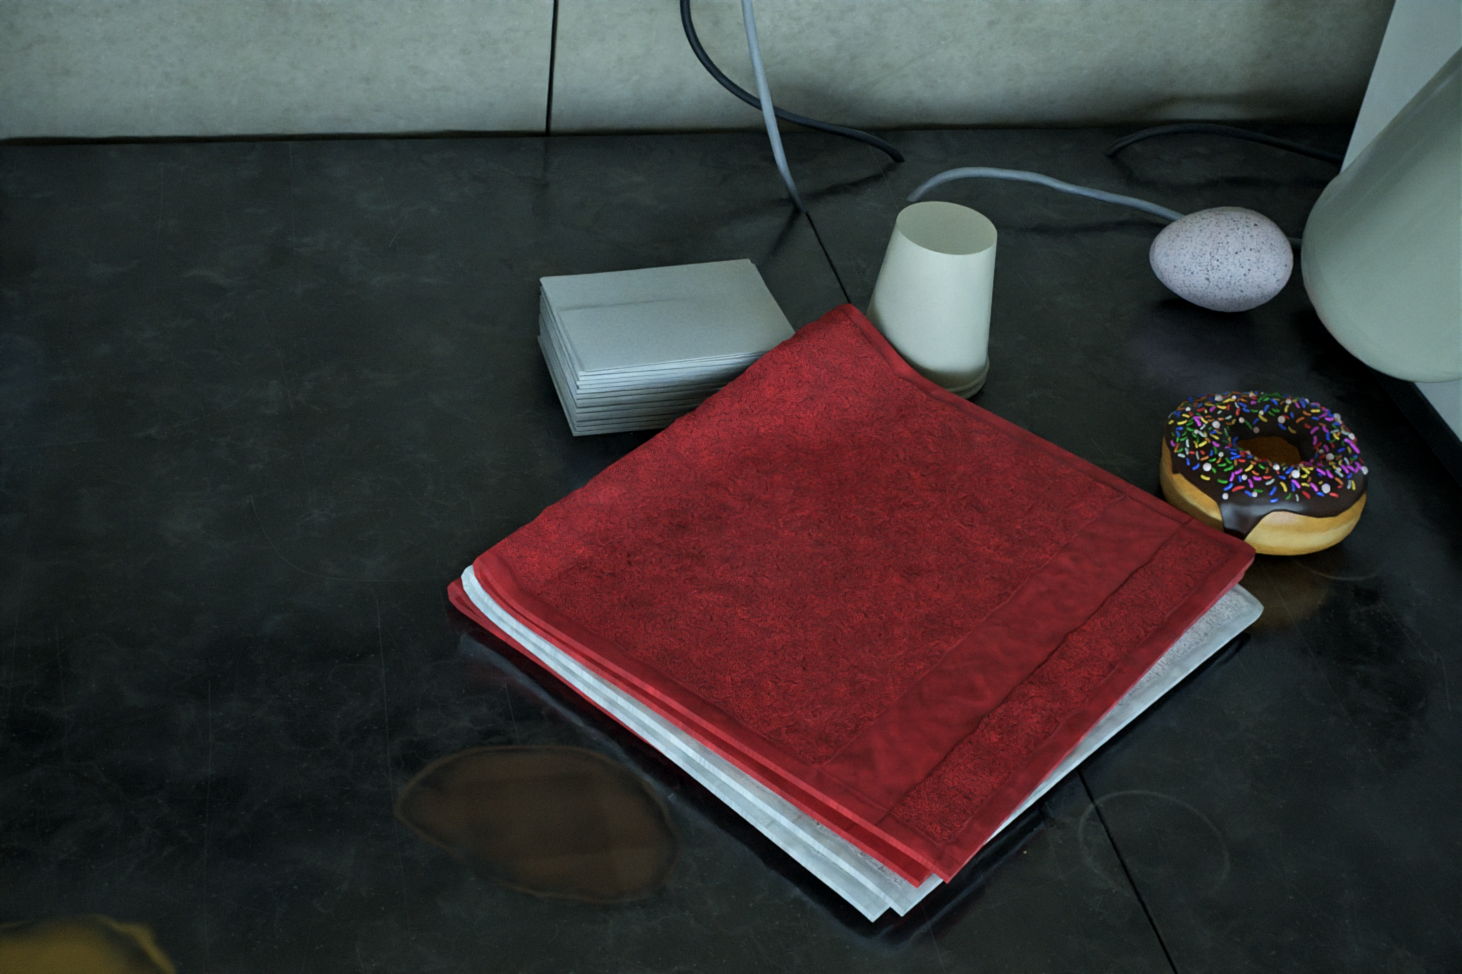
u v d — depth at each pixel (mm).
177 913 794
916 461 1029
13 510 963
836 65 1318
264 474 1004
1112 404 1130
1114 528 1005
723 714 876
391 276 1149
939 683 906
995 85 1355
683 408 1063
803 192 1270
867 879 825
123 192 1185
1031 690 909
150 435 1017
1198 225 1187
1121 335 1185
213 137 1250
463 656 921
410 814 846
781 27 1293
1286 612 1008
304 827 835
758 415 1035
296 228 1176
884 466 1023
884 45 1318
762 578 947
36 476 984
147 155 1219
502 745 882
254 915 798
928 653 920
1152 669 942
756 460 1014
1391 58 1130
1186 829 888
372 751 871
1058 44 1347
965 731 885
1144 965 827
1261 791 911
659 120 1313
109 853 813
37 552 943
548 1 1246
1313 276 582
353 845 830
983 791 858
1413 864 886
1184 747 927
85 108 1220
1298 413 1061
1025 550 984
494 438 1046
